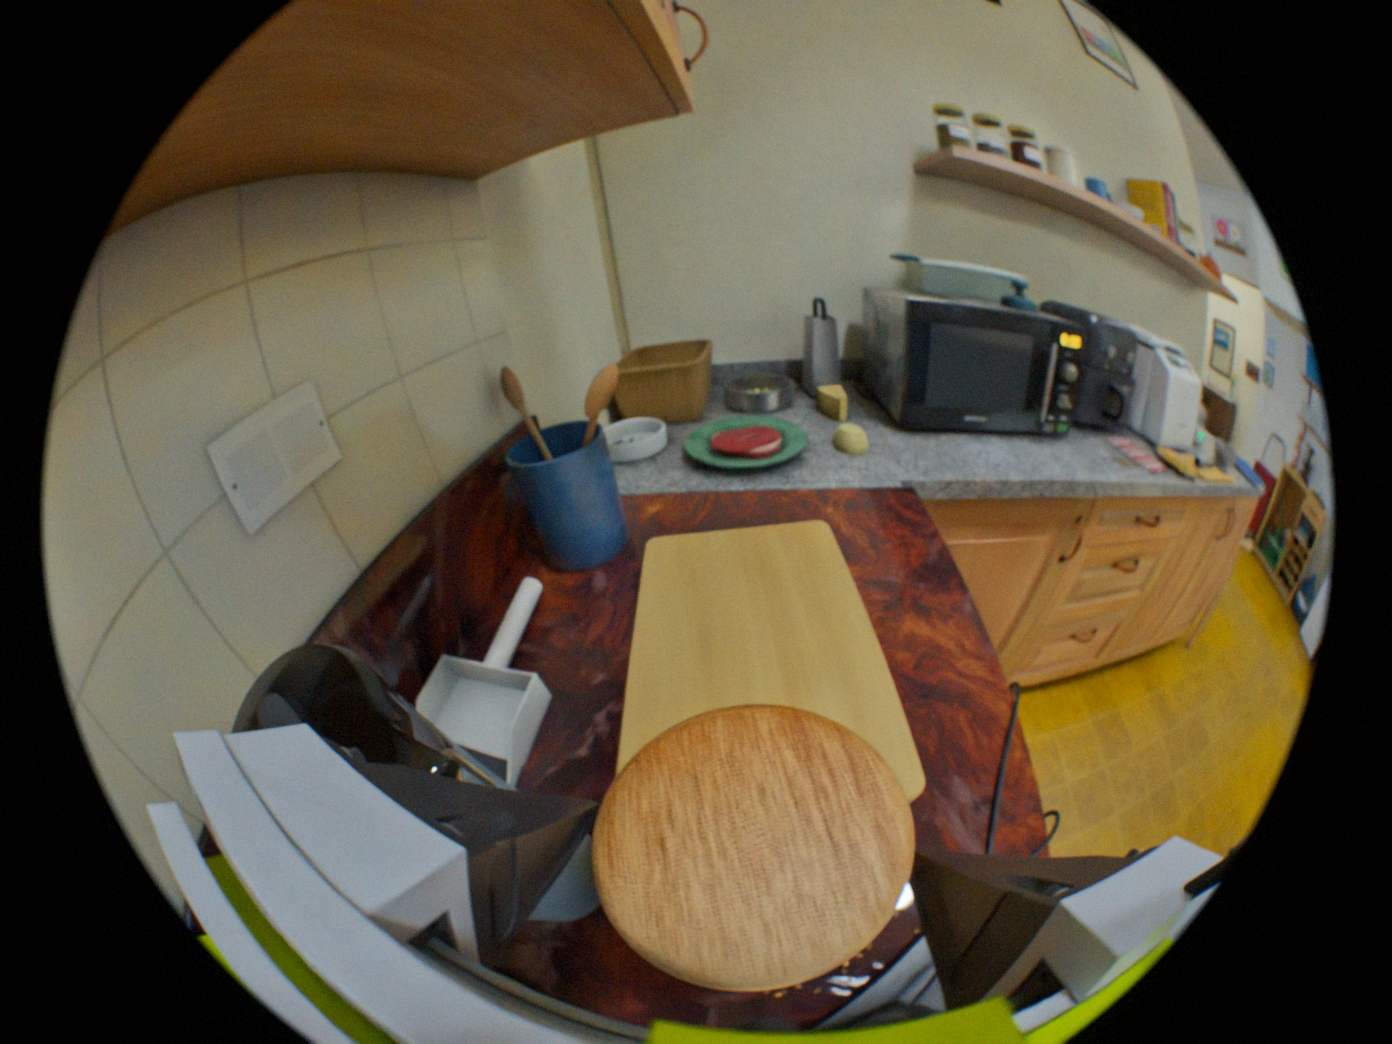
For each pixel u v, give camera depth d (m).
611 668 0.377
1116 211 0.360
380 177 0.229
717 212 0.857
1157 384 0.496
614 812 0.078
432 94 0.142
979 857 0.052
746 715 0.099
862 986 0.106
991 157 0.444
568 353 0.740
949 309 0.566
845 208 0.791
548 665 0.386
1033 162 0.443
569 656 0.395
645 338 1.094
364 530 0.297
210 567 0.133
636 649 0.374
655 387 0.848
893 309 0.672
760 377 0.998
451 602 0.403
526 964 0.137
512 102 0.207
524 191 0.514
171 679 0.077
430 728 0.109
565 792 0.269
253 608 0.170
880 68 0.495
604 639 0.410
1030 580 0.688
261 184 0.099
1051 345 0.511
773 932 0.050
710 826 0.073
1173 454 0.467
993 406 0.653
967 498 0.584
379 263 0.273
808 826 0.070
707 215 0.866
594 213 0.808
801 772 0.082
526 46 0.126
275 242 0.145
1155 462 0.490
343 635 0.251
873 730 0.266
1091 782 0.598
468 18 0.070
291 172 0.122
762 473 0.660
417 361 0.356
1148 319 0.614
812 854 0.064
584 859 0.171
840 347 1.020
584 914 0.166
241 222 0.100
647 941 0.051
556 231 0.644
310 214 0.169
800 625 0.372
